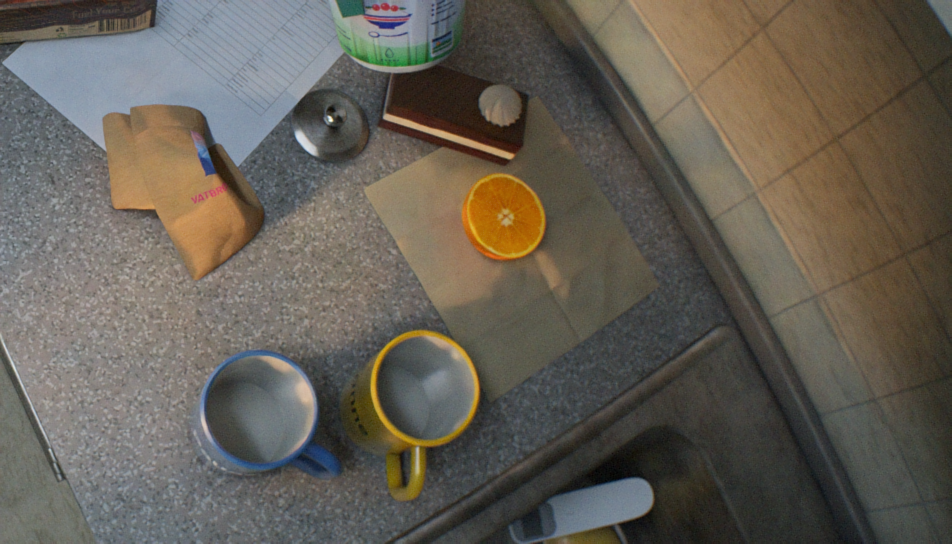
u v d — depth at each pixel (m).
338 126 0.749
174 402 0.691
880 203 0.517
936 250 0.476
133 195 0.726
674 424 0.663
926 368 0.507
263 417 0.678
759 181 0.632
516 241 0.695
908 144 0.478
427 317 0.708
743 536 0.626
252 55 0.798
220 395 0.685
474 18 0.810
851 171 0.535
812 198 0.581
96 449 0.679
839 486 0.609
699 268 0.714
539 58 0.793
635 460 0.737
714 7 0.615
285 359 0.605
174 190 0.699
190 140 0.712
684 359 0.681
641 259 0.718
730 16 0.602
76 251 0.737
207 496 0.664
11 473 1.539
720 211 0.687
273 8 0.816
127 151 0.738
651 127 0.735
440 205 0.742
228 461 0.588
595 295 0.708
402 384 0.683
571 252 0.722
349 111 0.768
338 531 0.650
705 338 0.687
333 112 0.747
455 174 0.752
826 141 0.551
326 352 0.701
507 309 0.707
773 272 0.646
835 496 0.615
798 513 0.626
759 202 0.639
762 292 0.665
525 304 0.708
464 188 0.746
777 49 0.568
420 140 0.765
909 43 0.452
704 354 0.682
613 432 0.664
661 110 0.718
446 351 0.618
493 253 0.693
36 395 0.696
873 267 0.538
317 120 0.765
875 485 0.581
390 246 0.731
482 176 0.750
